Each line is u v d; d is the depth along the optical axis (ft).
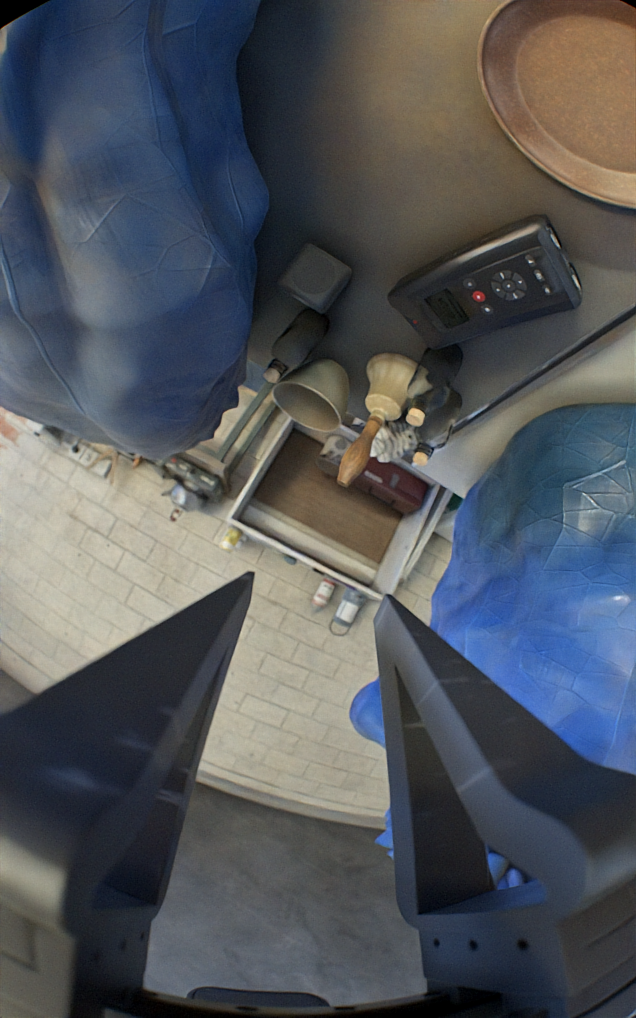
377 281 0.865
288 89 0.331
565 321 0.682
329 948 1.845
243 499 4.760
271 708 5.130
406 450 1.451
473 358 0.986
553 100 0.188
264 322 1.259
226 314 0.629
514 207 0.474
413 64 0.220
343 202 0.637
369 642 5.694
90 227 0.329
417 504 5.351
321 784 5.100
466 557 1.390
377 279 0.858
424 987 1.221
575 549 0.792
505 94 0.215
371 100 0.334
